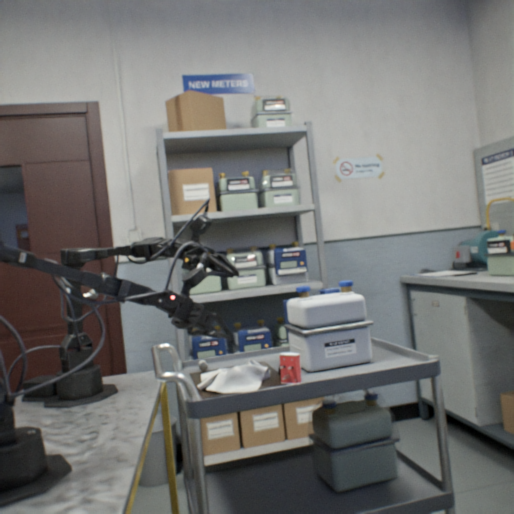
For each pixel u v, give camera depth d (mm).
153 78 2858
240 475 1500
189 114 2558
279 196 2696
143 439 1083
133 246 1337
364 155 3102
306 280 2724
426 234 3174
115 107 2813
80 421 1257
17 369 2678
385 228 3119
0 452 875
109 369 2775
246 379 1248
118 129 2813
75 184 2762
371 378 1200
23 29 2727
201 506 1101
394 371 1214
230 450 2593
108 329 2778
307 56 3043
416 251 3157
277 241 2981
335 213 3057
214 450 2576
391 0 3161
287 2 3025
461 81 3246
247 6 2976
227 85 2937
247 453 2547
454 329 2639
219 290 2626
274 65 3001
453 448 2638
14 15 2720
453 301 2622
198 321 1050
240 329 2713
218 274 1218
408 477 1383
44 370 2704
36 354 2698
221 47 2940
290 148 2960
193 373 1450
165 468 2563
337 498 1308
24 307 2697
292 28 3028
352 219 3078
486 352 2532
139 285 1048
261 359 1551
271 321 2963
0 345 2664
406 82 3169
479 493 2167
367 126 3110
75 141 2767
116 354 2769
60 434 1174
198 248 1248
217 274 1218
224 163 2928
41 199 2725
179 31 2893
